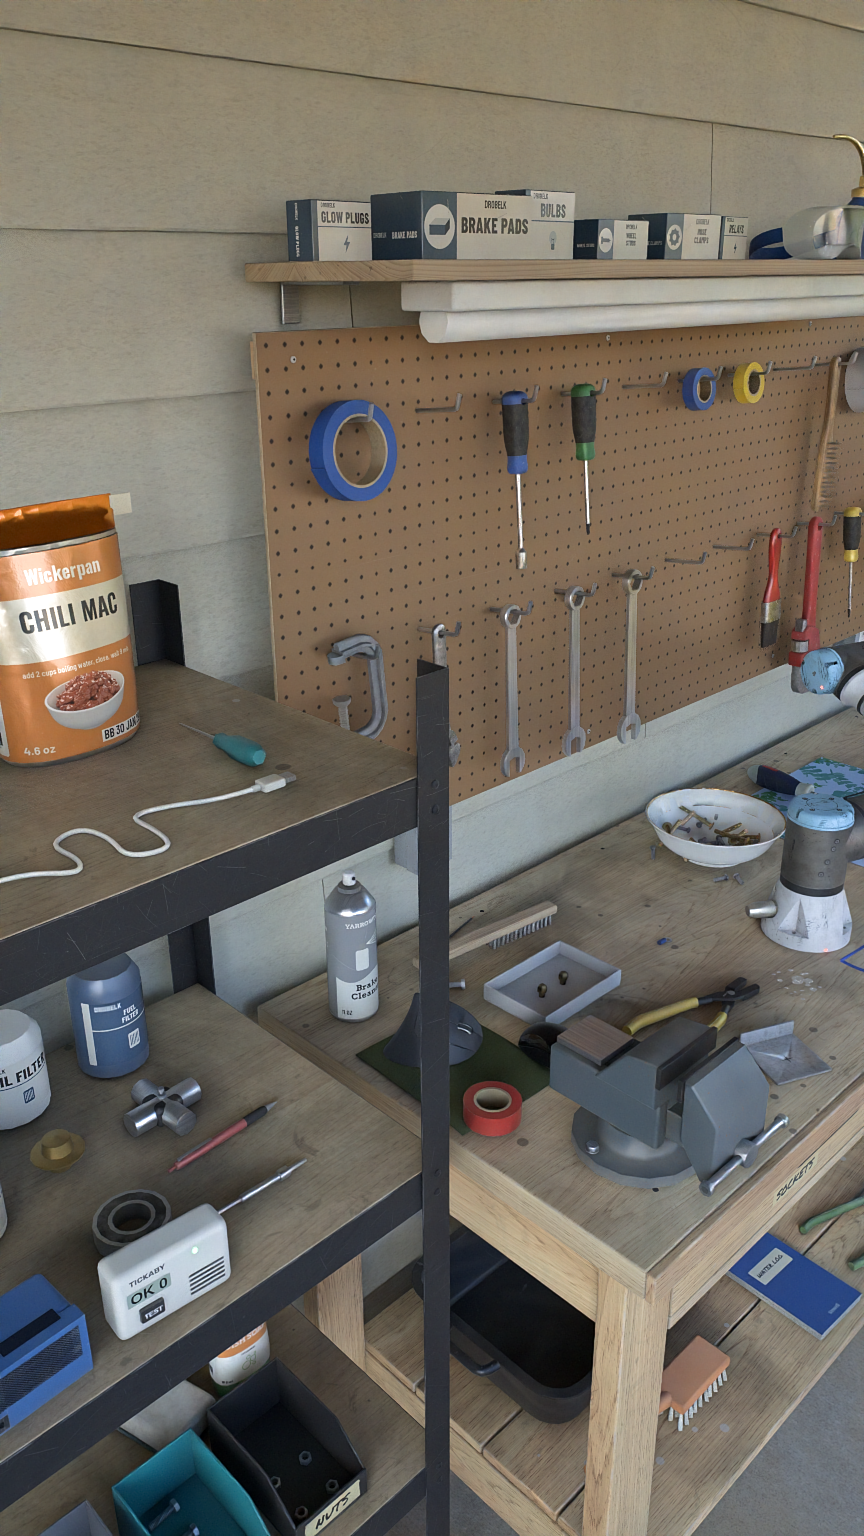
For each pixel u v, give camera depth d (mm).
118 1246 1055
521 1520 1675
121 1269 965
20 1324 928
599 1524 1378
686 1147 1196
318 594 1417
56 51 1097
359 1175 1161
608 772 2081
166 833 901
